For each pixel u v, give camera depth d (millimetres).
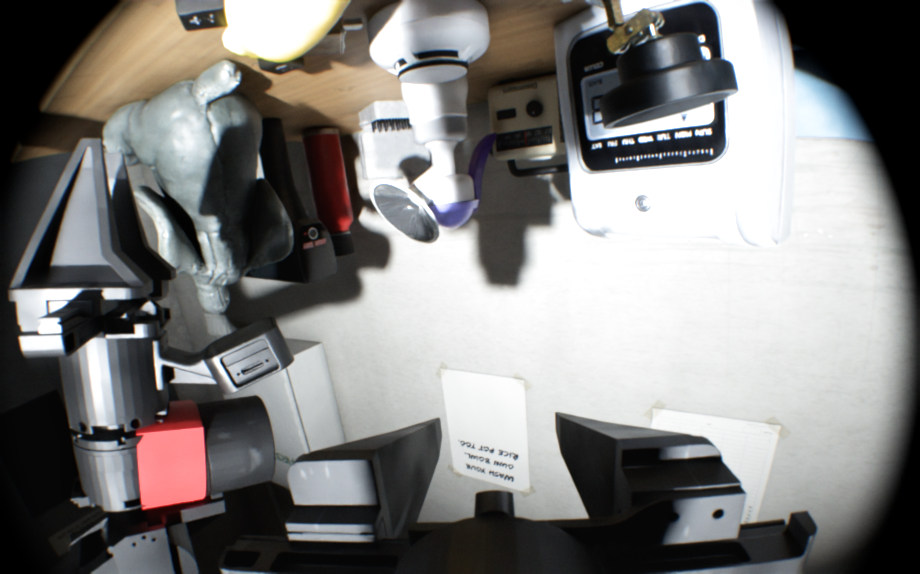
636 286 685
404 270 926
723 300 621
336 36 264
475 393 947
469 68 482
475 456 1019
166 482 228
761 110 262
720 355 652
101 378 200
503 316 838
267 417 271
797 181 513
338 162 752
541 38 395
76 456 212
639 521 103
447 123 469
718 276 613
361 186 904
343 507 128
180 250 401
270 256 480
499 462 984
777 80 271
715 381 670
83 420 202
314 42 208
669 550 108
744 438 673
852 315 528
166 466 227
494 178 744
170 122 352
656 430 125
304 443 1146
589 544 106
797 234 536
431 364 986
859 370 544
